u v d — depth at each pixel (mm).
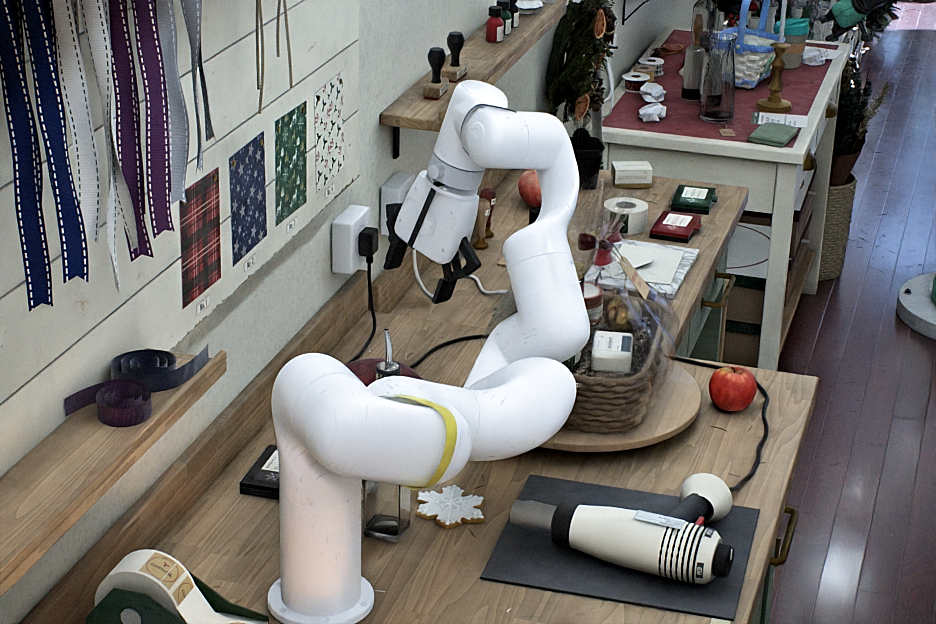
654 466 2516
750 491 2460
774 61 4522
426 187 2477
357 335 2883
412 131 3145
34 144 1759
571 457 2533
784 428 2631
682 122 4449
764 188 4339
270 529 2335
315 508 2079
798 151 4269
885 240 5806
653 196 3647
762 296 4500
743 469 2516
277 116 2480
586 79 3979
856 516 4210
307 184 2627
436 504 2389
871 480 4369
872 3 4455
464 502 2396
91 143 1861
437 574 2248
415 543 2313
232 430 2480
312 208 2660
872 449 4513
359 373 2591
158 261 2179
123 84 1934
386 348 2231
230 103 2321
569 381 2213
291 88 2520
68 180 1760
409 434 2008
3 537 1776
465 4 3350
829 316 5249
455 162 2431
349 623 2137
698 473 2355
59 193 1756
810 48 4951
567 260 2319
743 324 4548
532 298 2298
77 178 1865
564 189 2388
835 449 4507
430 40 3173
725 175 4354
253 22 2357
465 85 2413
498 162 2353
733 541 2332
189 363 2091
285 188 2543
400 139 3086
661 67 4812
